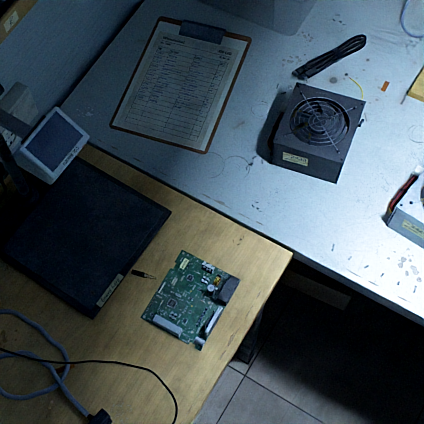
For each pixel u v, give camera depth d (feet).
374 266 4.425
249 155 4.843
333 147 4.488
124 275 4.512
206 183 4.784
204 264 4.462
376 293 4.356
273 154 4.672
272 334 6.895
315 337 6.843
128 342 4.370
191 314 4.397
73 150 3.610
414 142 4.764
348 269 4.433
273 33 5.258
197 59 5.208
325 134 4.586
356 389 6.604
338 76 5.043
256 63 5.159
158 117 5.028
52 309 4.509
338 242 4.515
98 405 4.225
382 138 4.800
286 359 6.781
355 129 4.528
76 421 4.198
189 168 4.845
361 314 6.895
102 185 4.793
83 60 5.276
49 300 4.536
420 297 4.316
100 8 5.123
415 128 4.808
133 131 5.003
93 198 4.757
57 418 4.216
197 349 4.301
